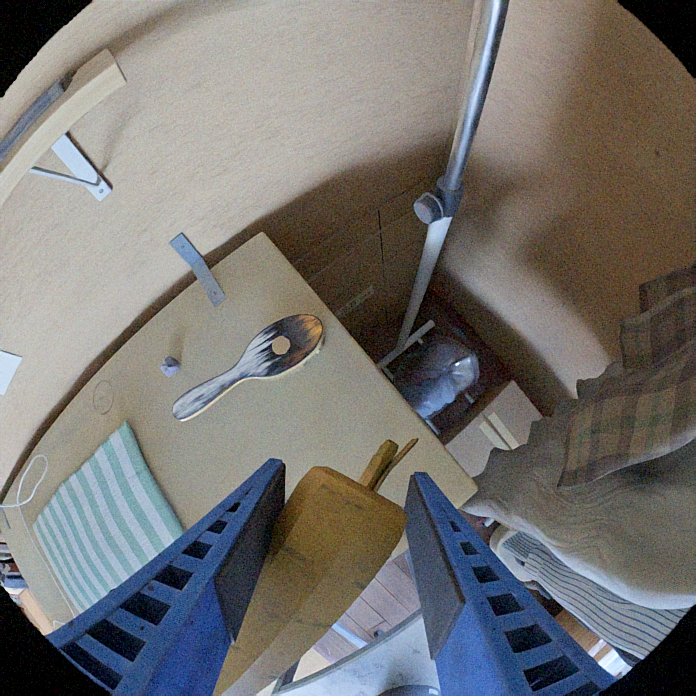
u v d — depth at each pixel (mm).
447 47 368
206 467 371
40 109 74
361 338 1188
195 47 191
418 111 491
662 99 166
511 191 587
